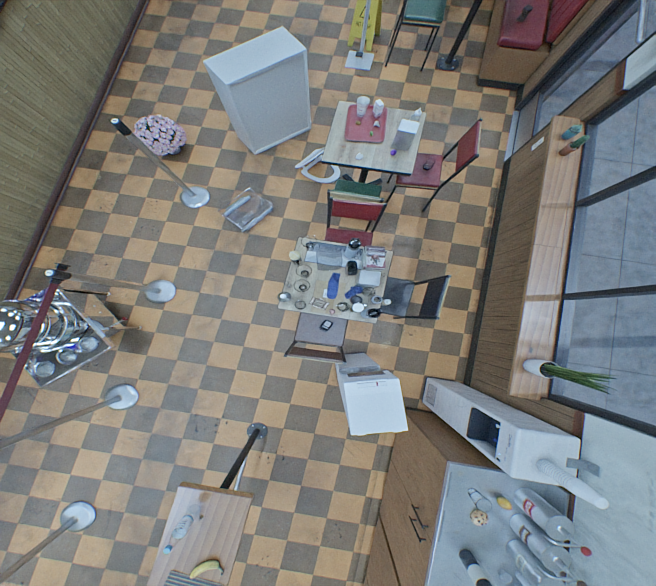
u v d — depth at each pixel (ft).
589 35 6.224
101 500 6.833
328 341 5.936
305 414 7.155
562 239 5.236
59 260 7.764
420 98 8.589
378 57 8.812
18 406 7.166
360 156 5.499
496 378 6.057
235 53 5.902
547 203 5.347
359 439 7.066
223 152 8.288
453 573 4.033
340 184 6.493
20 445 7.022
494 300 6.889
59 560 6.631
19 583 6.556
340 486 6.897
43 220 7.739
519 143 7.985
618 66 5.042
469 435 4.853
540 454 3.797
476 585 3.590
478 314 7.425
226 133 8.385
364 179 7.280
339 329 5.975
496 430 4.709
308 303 5.128
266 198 8.066
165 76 8.684
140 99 8.556
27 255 7.576
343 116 5.727
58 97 7.324
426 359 7.376
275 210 8.010
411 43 8.896
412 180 6.514
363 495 6.867
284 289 5.168
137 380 7.273
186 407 7.173
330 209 5.528
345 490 6.883
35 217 7.540
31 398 7.197
